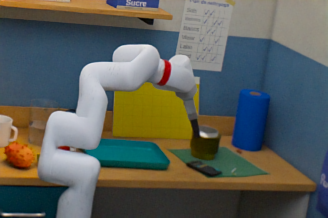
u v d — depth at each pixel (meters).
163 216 3.362
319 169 2.936
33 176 2.655
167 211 3.362
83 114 2.305
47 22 3.086
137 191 3.309
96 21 3.136
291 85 3.163
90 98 2.316
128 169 2.832
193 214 3.397
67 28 3.111
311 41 3.055
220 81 3.325
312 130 2.999
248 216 3.358
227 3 3.265
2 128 2.866
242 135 3.205
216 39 3.282
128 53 2.458
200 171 2.887
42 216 2.651
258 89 3.378
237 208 3.447
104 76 2.380
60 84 3.147
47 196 2.683
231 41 3.303
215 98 3.334
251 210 3.338
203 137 3.015
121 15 2.943
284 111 3.196
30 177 2.647
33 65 3.104
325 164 2.784
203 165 2.923
